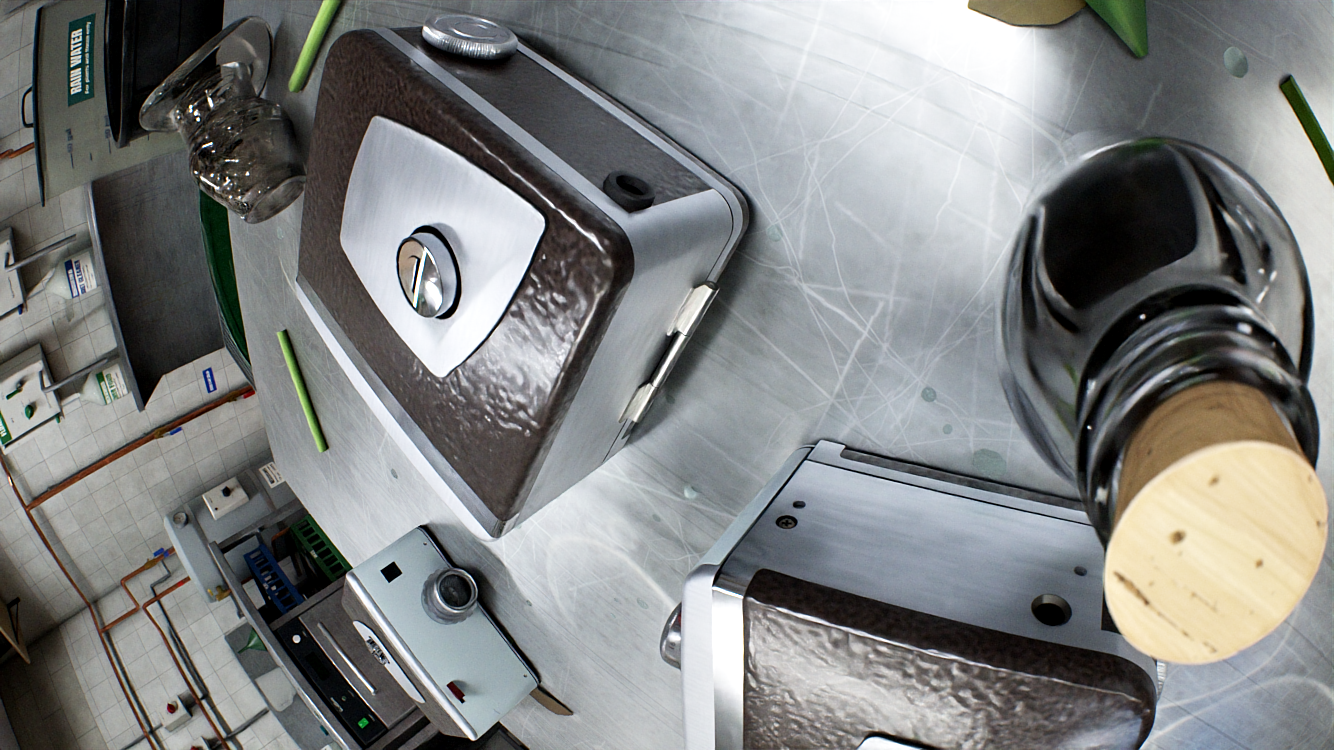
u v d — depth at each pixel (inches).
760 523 4.96
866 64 4.47
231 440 99.89
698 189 5.20
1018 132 3.97
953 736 3.74
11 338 50.64
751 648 4.51
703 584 4.51
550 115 5.12
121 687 67.17
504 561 11.34
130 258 66.96
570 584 10.17
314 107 9.80
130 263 67.30
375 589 11.56
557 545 9.90
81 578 73.81
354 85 5.17
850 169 4.93
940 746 3.85
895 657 3.77
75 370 64.15
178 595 88.75
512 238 4.50
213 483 99.42
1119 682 2.89
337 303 6.67
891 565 4.30
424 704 12.93
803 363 5.93
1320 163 2.33
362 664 72.10
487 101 4.87
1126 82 3.28
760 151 5.35
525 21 6.27
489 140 4.43
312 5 8.80
